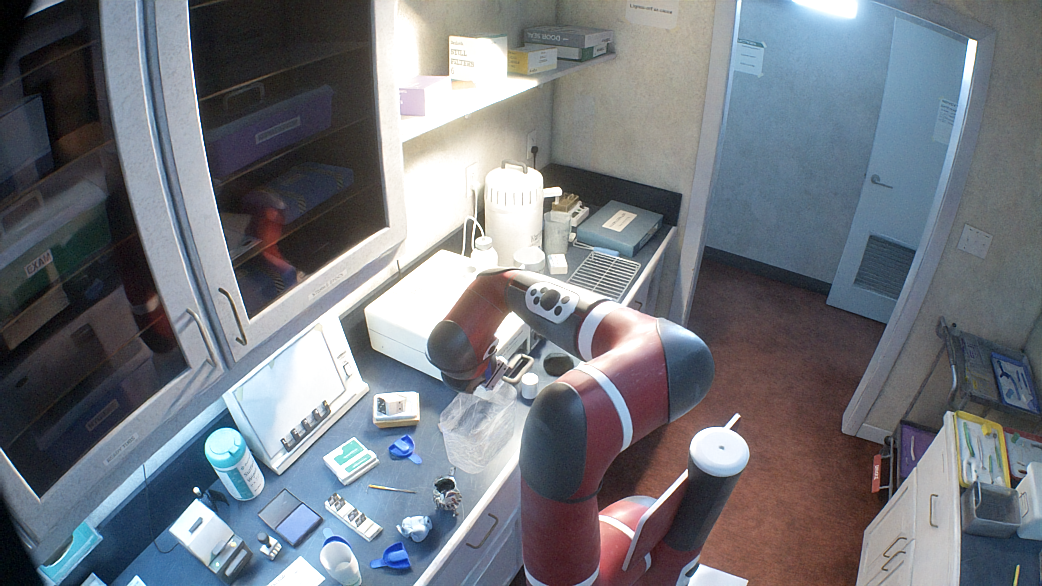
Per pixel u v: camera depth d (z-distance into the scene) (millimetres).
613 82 2163
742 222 3553
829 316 3272
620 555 754
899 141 2613
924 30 2190
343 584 928
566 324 718
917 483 1448
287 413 1208
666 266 2490
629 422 526
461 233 1947
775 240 3493
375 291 1595
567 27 1979
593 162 2402
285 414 1202
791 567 1804
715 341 3044
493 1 1682
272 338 906
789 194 3286
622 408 523
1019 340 1697
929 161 2558
